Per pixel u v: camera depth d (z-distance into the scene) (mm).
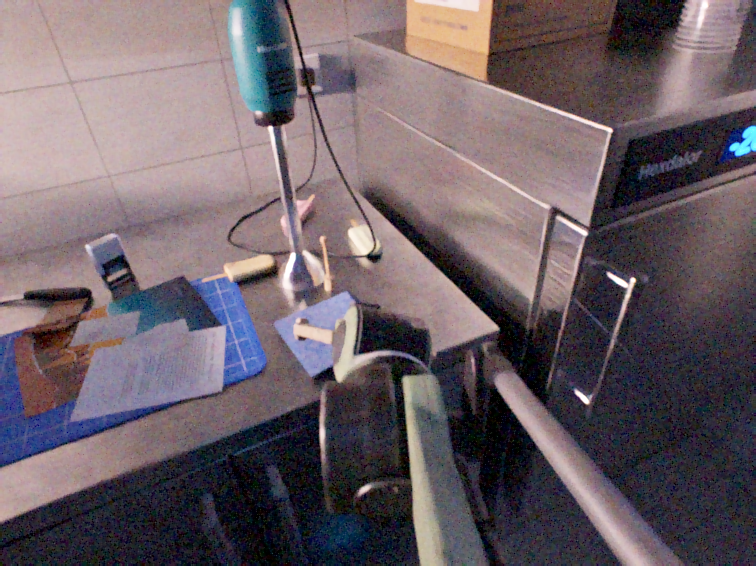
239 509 735
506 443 983
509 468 1002
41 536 596
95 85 975
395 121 1013
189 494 670
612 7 916
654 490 1444
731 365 1087
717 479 1460
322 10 1080
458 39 901
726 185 691
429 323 795
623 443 1058
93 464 616
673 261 735
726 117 597
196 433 645
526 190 696
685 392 1054
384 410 338
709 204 693
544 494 1019
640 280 613
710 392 1124
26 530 581
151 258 1010
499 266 816
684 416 1135
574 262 648
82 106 984
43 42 905
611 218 613
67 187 1051
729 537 1325
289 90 690
